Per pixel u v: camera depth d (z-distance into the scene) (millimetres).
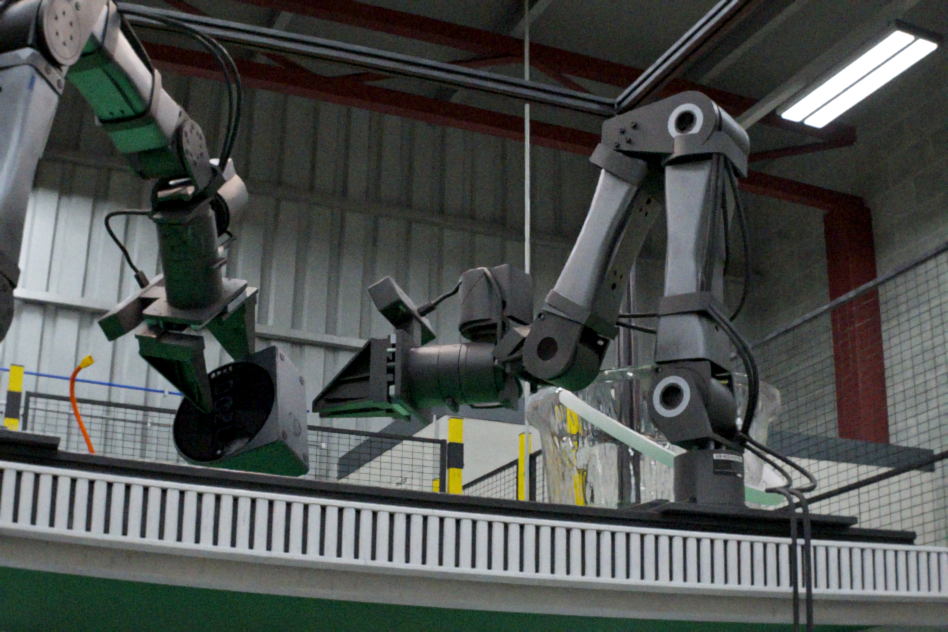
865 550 1114
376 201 10254
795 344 10800
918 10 9075
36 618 1584
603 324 1333
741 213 1279
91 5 1181
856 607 1141
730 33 9497
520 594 1032
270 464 1399
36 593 1354
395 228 10219
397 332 1384
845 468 8702
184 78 9935
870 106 10250
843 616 1134
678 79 9804
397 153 10415
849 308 9783
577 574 1010
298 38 2231
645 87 2327
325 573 981
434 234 10381
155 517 908
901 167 9807
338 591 981
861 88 7741
